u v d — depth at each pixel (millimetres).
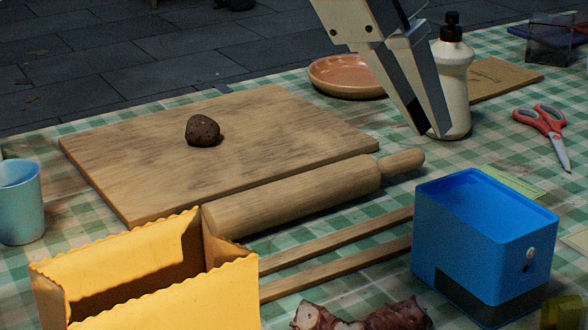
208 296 434
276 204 819
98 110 3021
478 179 747
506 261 643
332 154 972
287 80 1260
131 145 1003
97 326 394
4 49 3788
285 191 829
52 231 840
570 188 916
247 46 3725
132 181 912
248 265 444
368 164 884
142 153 981
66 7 4504
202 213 489
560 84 1237
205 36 3890
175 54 3636
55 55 3675
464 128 1035
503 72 1267
